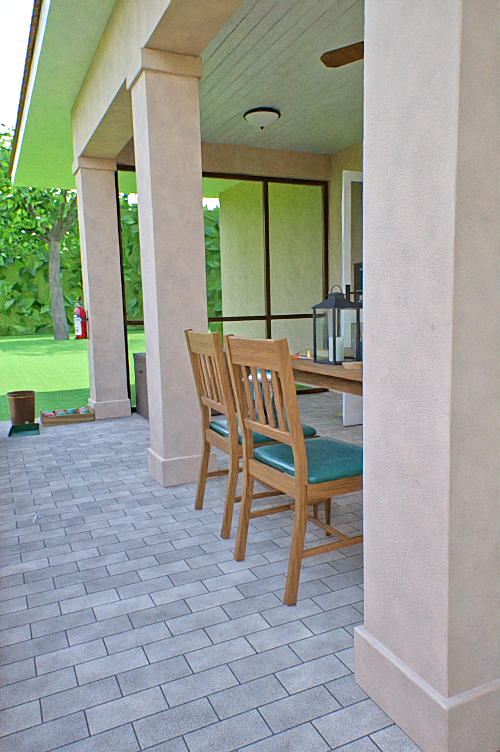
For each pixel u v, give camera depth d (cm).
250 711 145.3
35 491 323.9
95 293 515.5
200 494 285.1
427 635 129.0
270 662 164.3
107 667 164.5
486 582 127.0
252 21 323.3
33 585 214.2
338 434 441.2
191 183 313.1
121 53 335.4
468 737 126.5
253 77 401.4
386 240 130.7
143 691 153.9
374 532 144.1
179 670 162.0
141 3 290.6
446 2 110.0
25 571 225.8
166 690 154.0
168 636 178.5
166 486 323.8
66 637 180.0
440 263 116.0
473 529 123.5
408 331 126.3
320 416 512.6
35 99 489.1
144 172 312.2
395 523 136.0
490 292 118.2
